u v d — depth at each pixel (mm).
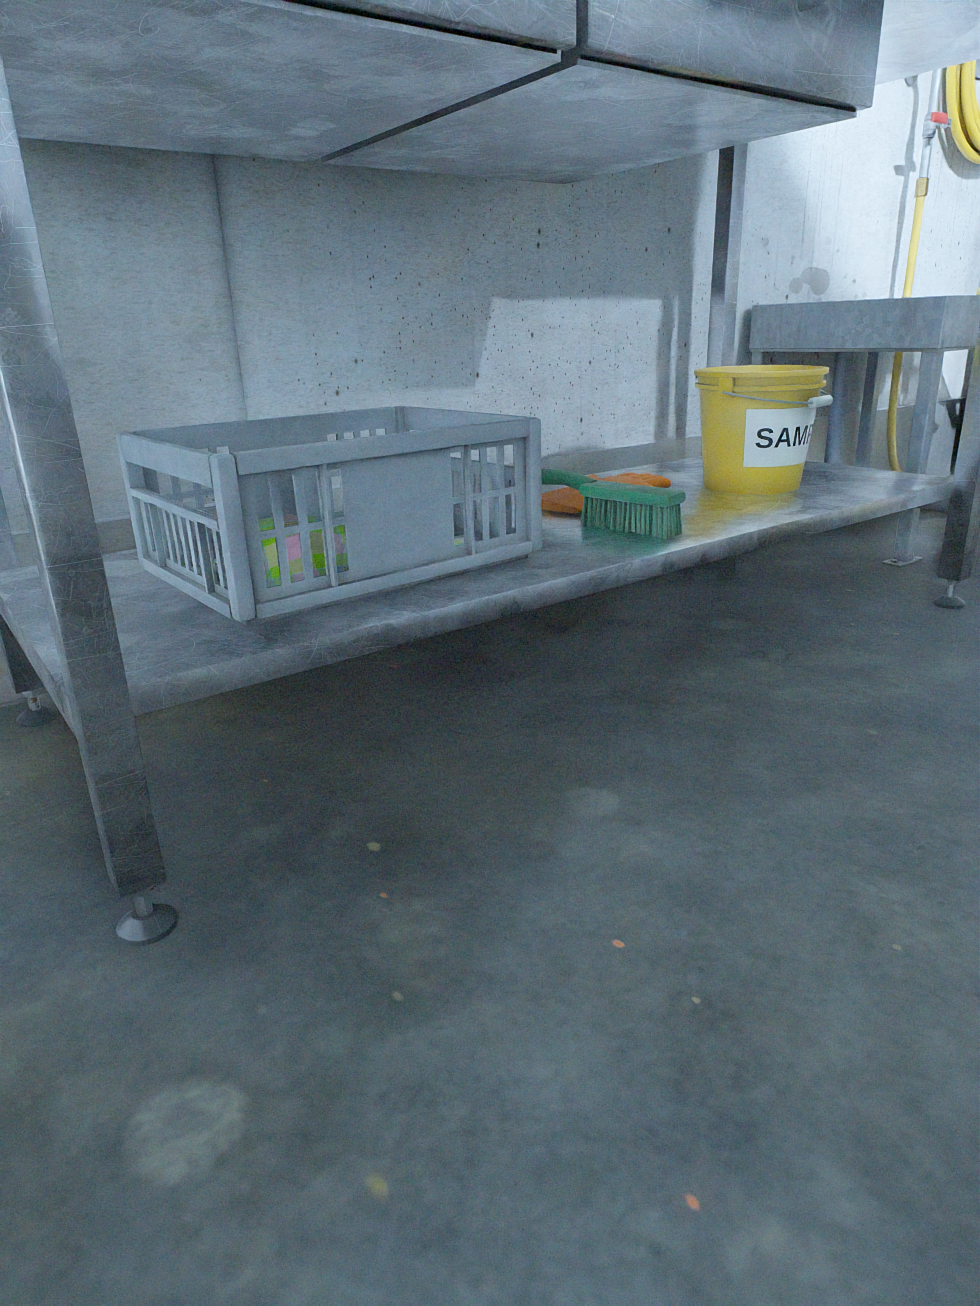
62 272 1124
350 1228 492
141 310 1192
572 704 1161
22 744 1098
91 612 631
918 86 2070
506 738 1071
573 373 1680
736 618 1473
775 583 1659
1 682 1214
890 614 1467
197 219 1203
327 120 928
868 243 2122
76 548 613
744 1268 465
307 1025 637
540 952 704
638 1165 523
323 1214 500
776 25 861
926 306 1600
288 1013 649
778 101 916
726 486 1402
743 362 1967
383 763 1019
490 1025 632
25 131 933
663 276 1750
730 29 827
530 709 1150
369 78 779
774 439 1342
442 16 657
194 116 893
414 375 1473
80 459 599
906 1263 464
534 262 1555
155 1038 630
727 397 1330
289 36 662
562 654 1338
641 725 1094
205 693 746
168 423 1255
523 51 724
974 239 2402
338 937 729
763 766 984
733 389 1322
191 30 642
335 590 872
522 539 1031
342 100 850
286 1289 462
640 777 969
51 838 888
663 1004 646
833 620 1447
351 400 1417
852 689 1178
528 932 727
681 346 1835
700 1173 517
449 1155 534
